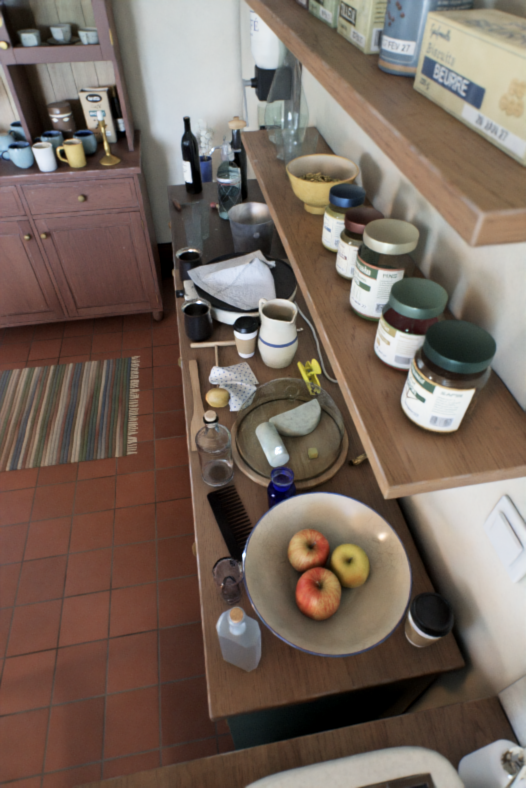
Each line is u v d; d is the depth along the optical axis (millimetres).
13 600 1698
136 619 1652
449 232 692
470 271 653
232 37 2288
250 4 908
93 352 2609
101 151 2274
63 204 2220
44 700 1489
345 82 481
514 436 549
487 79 357
